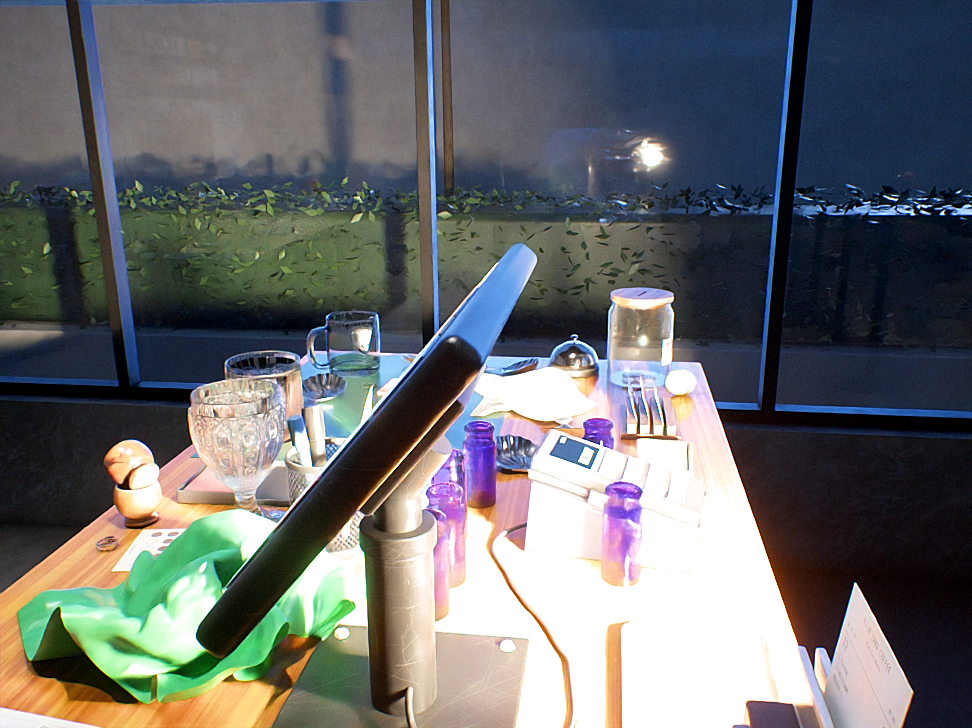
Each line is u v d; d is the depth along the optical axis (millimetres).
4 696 657
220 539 713
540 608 762
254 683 667
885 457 2570
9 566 2767
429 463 570
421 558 590
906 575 2661
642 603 769
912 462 2563
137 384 2957
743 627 709
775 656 695
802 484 2628
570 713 630
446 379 403
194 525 728
